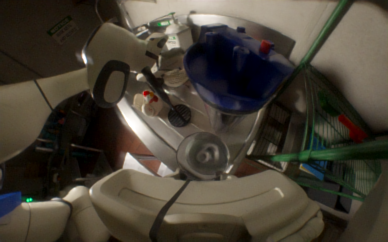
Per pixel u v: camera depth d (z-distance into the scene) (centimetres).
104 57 8.3
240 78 8.8
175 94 44.2
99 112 161.7
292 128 47.7
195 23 41.6
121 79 13.4
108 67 9.7
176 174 10.7
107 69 9.6
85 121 124.6
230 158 30.9
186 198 5.4
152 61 19.7
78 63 73.1
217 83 10.0
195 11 34.9
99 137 128.7
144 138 34.8
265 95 7.0
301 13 9.8
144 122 39.1
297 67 28.5
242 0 19.5
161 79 44.8
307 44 17.2
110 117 148.9
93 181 55.6
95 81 8.9
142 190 5.1
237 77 8.7
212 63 11.5
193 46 11.7
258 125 33.5
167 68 28.3
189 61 11.9
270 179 6.6
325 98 11.5
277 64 5.3
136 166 42.2
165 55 22.5
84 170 84.1
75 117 101.5
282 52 28.8
